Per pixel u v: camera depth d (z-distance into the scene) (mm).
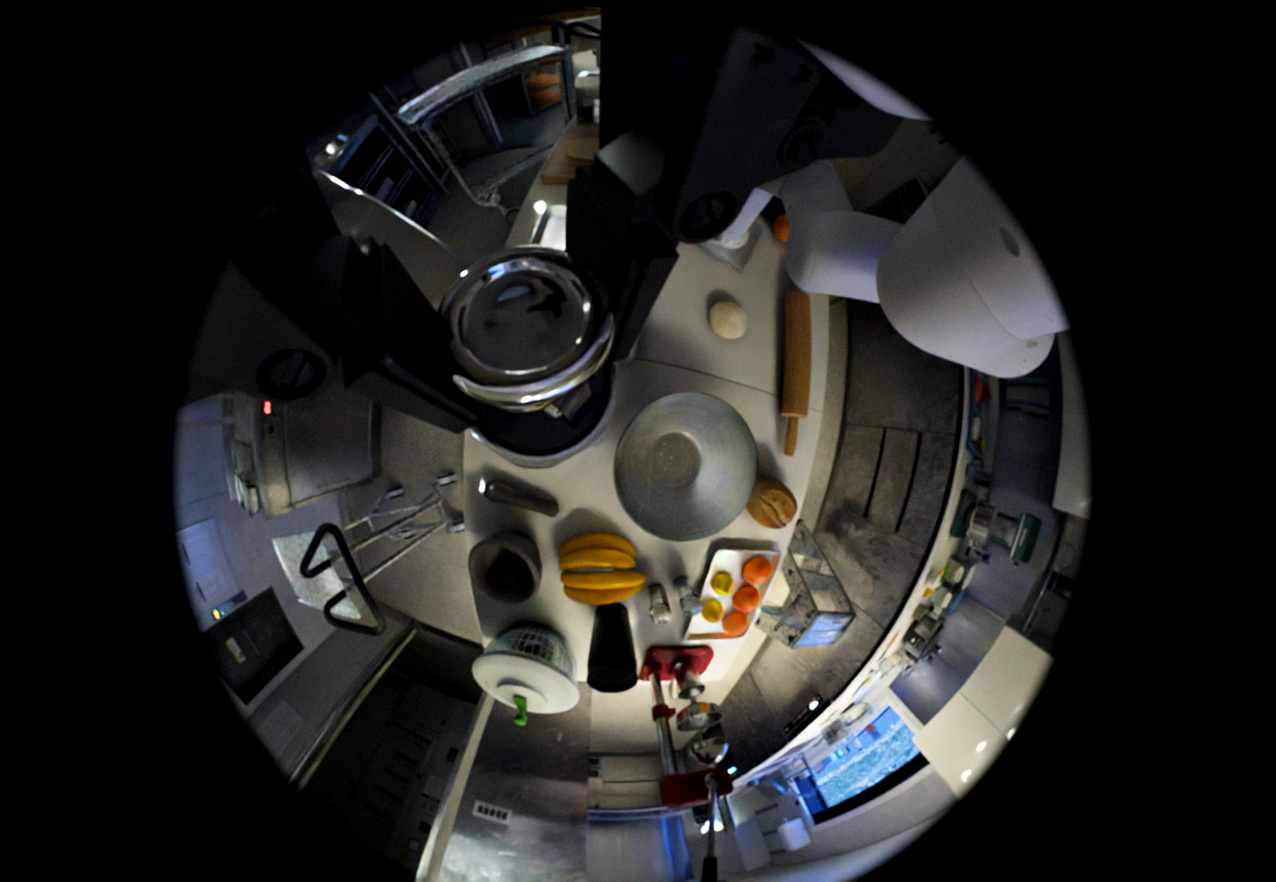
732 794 1394
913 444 785
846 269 109
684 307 409
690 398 367
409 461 1214
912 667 605
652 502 447
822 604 1242
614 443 454
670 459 467
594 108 224
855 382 1207
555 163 277
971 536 460
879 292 78
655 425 427
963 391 471
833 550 1281
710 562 523
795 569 940
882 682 838
